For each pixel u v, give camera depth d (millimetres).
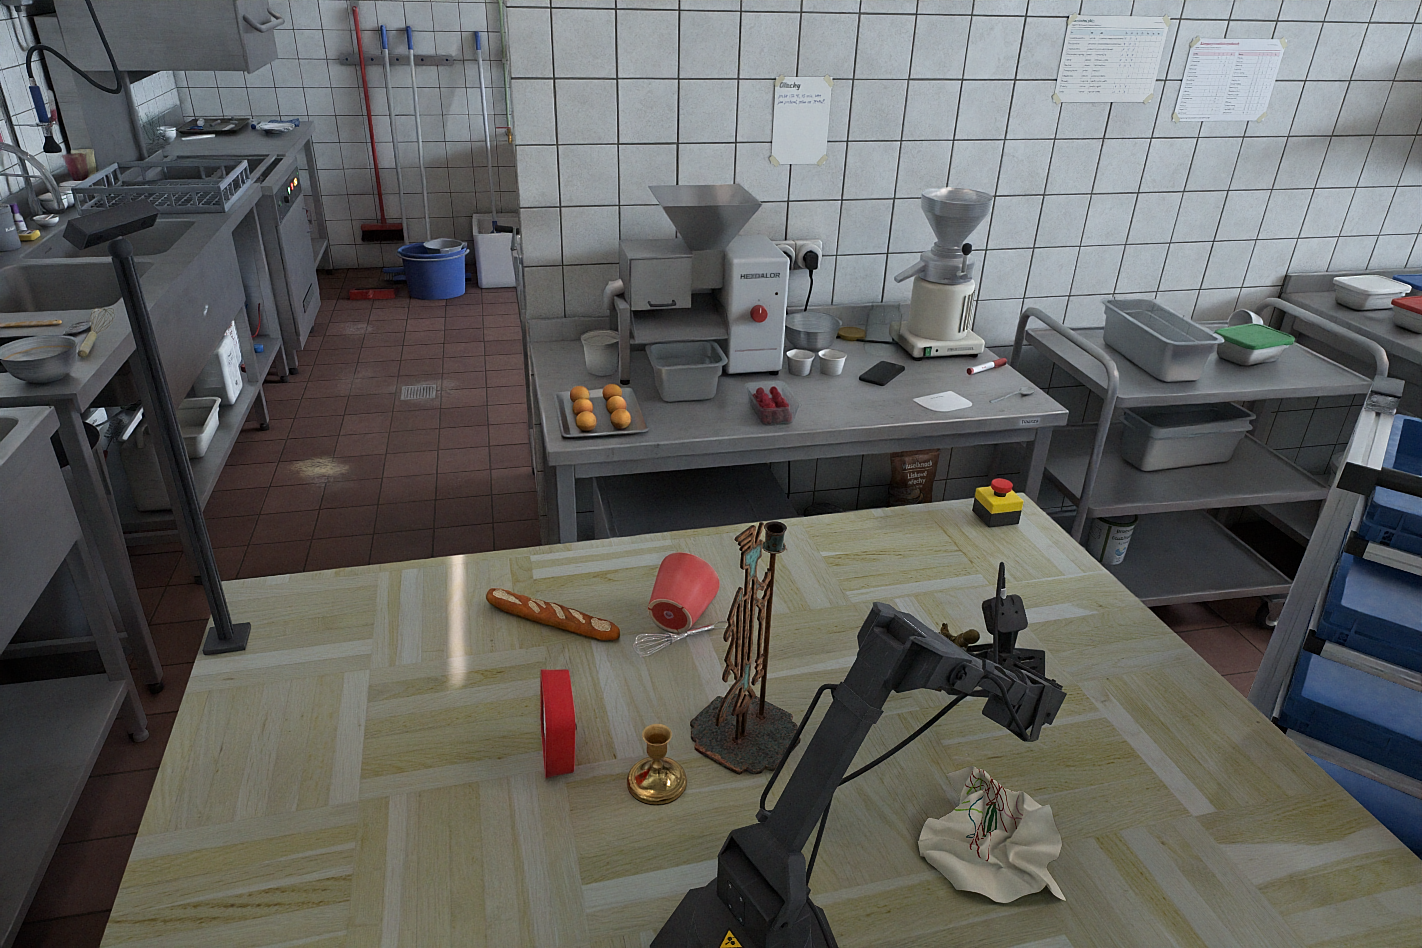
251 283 4142
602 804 1228
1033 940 1072
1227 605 2994
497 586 1642
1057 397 2991
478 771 1271
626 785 1257
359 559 3092
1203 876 1154
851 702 925
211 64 3722
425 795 1233
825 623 1575
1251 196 2796
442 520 3317
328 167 5578
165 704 2482
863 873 1145
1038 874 1108
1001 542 1810
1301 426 3278
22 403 2644
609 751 1310
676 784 1246
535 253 2416
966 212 2292
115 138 4017
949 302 2409
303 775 1257
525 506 3415
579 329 2520
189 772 1257
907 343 2478
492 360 4622
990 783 1202
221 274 3325
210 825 1182
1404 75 2715
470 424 3993
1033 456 2289
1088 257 2774
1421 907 1124
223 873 1122
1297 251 2925
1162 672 1488
